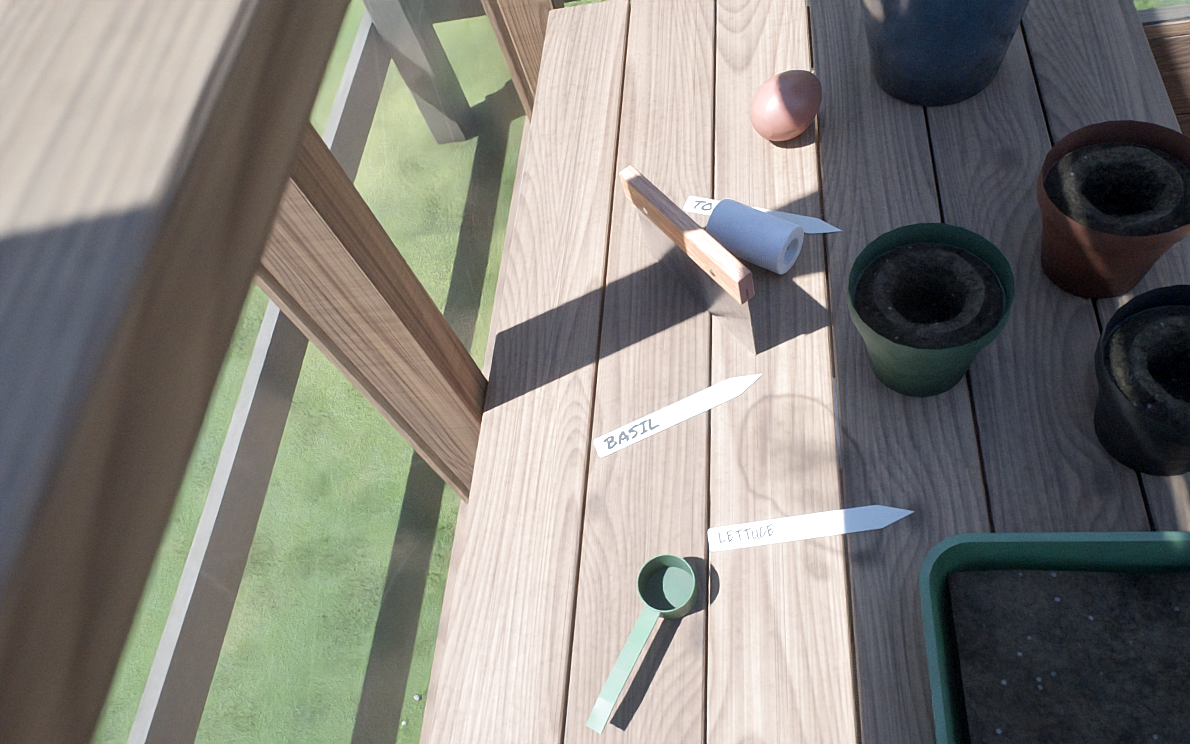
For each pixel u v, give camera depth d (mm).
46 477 83
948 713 504
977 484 611
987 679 510
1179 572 517
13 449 84
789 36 894
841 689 564
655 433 692
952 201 740
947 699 510
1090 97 762
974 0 675
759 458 661
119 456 92
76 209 102
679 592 620
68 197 104
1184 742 470
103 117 111
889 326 593
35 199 105
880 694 557
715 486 658
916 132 789
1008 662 512
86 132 110
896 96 808
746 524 635
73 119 113
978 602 533
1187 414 514
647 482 673
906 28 719
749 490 649
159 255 99
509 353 769
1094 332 649
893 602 584
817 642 582
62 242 100
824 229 756
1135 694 489
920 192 753
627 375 728
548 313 782
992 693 506
